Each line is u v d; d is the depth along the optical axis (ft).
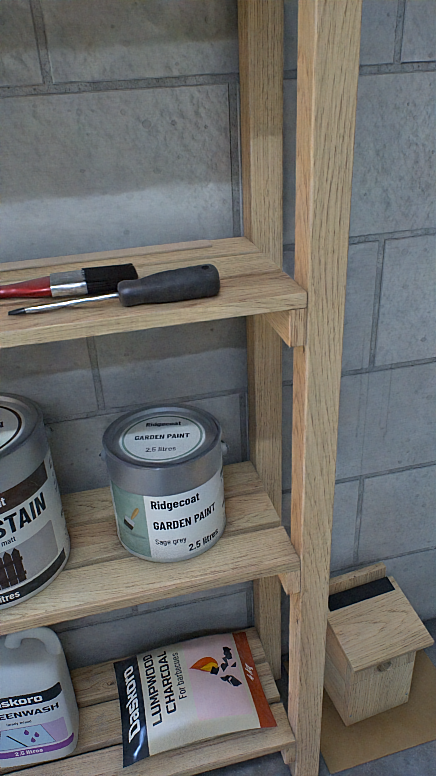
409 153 2.794
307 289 2.056
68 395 2.951
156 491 2.478
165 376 3.029
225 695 3.314
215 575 2.593
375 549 3.991
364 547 3.957
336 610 3.670
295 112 2.590
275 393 3.031
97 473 3.200
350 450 3.543
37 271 2.400
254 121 2.407
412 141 2.771
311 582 2.732
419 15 2.527
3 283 2.286
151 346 2.935
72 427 3.037
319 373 2.218
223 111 2.519
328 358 2.197
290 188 2.737
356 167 2.765
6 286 2.110
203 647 3.572
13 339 1.887
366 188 2.823
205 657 3.502
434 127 2.765
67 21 2.246
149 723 3.241
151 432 2.692
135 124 2.463
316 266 2.016
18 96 2.323
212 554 2.704
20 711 3.017
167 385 3.055
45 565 2.538
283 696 4.010
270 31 2.271
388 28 2.522
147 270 2.344
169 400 3.109
